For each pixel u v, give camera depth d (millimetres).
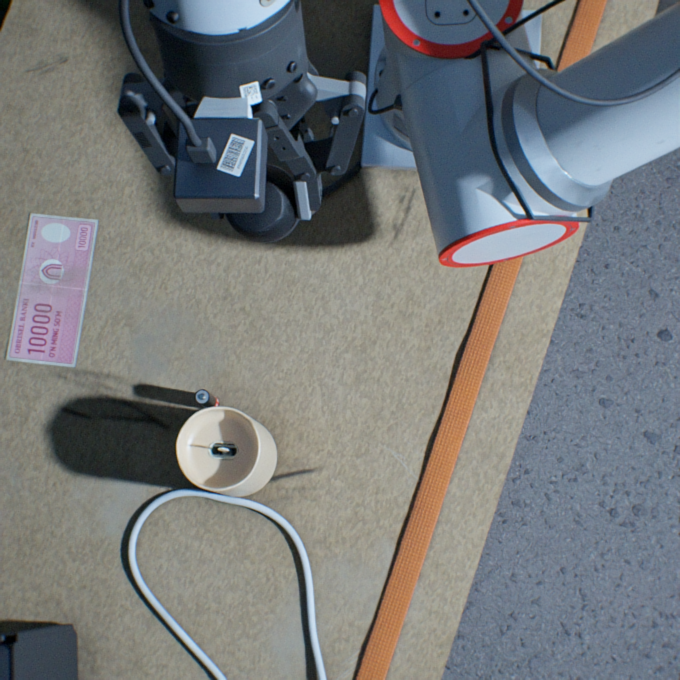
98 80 1251
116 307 1208
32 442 1192
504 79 983
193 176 607
